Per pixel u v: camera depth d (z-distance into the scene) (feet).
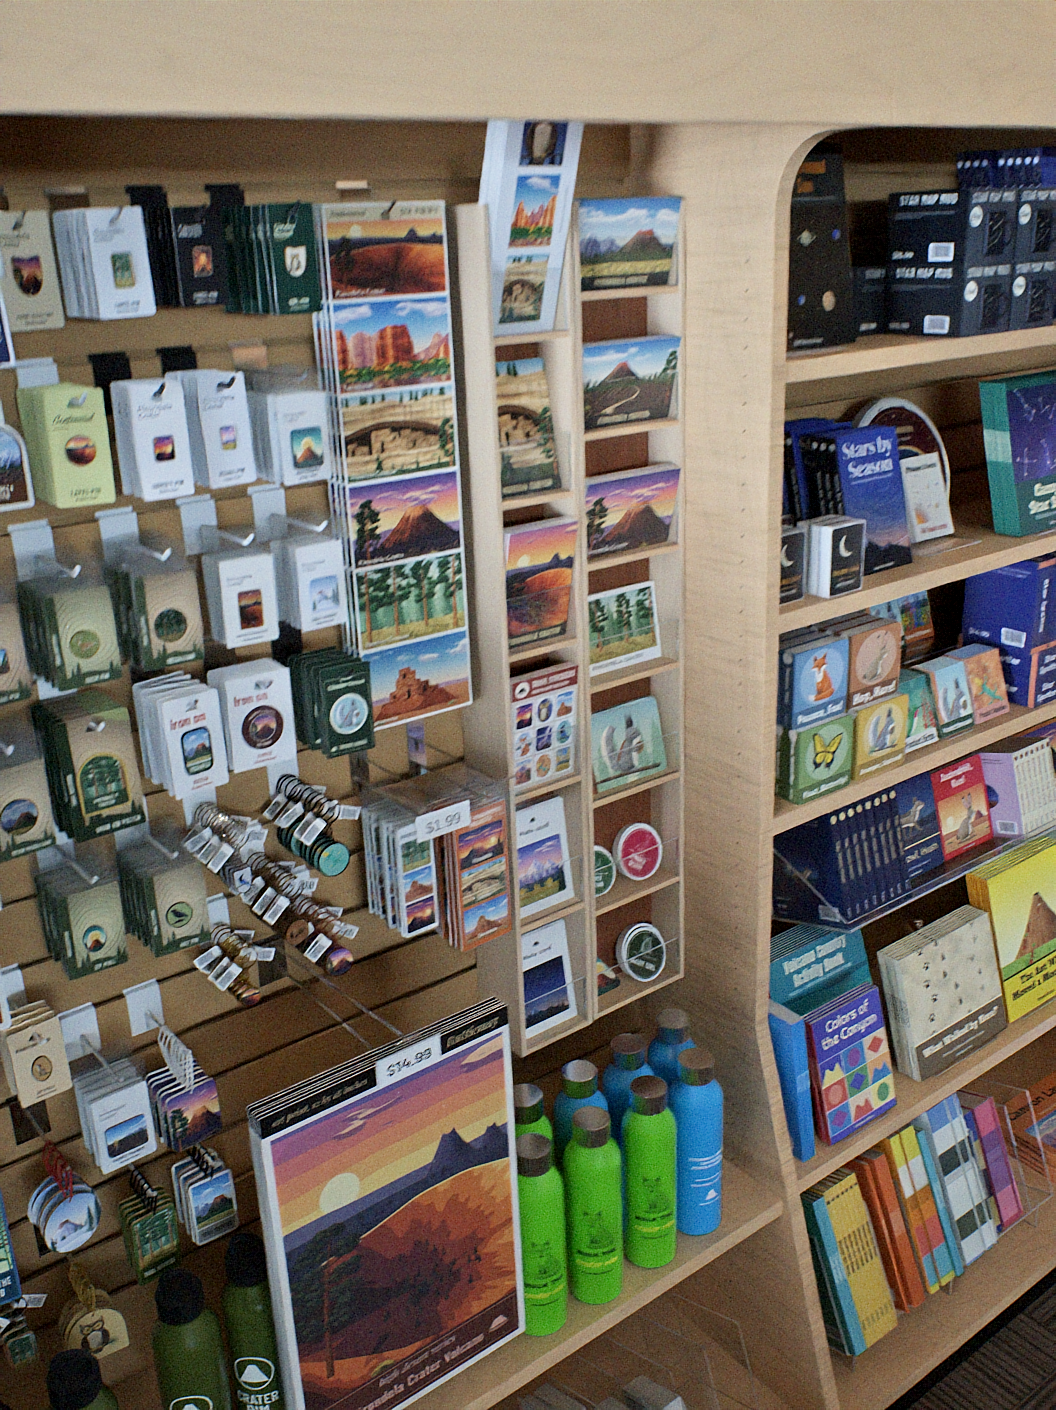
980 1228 7.055
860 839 6.546
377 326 4.610
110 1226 5.073
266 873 4.844
